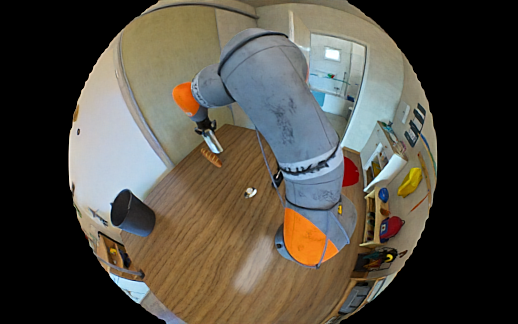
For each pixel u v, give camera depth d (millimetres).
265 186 790
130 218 410
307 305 515
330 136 158
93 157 335
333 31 776
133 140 659
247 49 105
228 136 1239
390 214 729
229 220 645
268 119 156
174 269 412
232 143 1147
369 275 450
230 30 947
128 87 447
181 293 304
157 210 687
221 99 286
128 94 496
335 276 692
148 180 870
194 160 1030
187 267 436
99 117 321
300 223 201
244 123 2076
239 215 664
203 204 725
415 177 410
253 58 108
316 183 176
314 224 182
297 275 393
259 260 477
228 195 764
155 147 879
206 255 498
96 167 371
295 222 212
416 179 392
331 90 3157
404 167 690
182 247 520
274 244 530
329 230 166
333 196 173
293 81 121
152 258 429
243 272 434
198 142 1291
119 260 336
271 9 871
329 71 2749
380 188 1020
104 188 450
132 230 420
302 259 197
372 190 1111
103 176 442
